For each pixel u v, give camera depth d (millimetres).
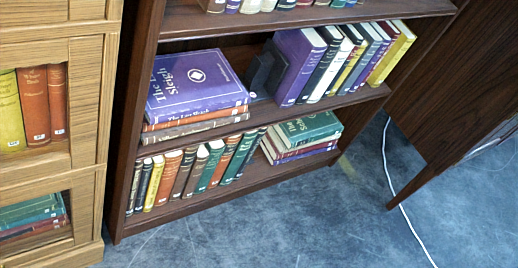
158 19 587
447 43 1257
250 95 1070
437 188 1810
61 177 739
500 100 1161
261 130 1130
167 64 936
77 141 684
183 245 1255
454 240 1653
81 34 514
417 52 1219
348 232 1498
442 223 1689
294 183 1551
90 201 867
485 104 1201
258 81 1061
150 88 875
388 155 1831
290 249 1373
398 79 1296
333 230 1480
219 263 1259
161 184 1087
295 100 1103
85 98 613
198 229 1305
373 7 908
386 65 1231
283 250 1362
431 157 1396
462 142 1289
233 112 965
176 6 668
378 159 1792
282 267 1323
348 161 1721
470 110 1244
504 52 1122
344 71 1119
